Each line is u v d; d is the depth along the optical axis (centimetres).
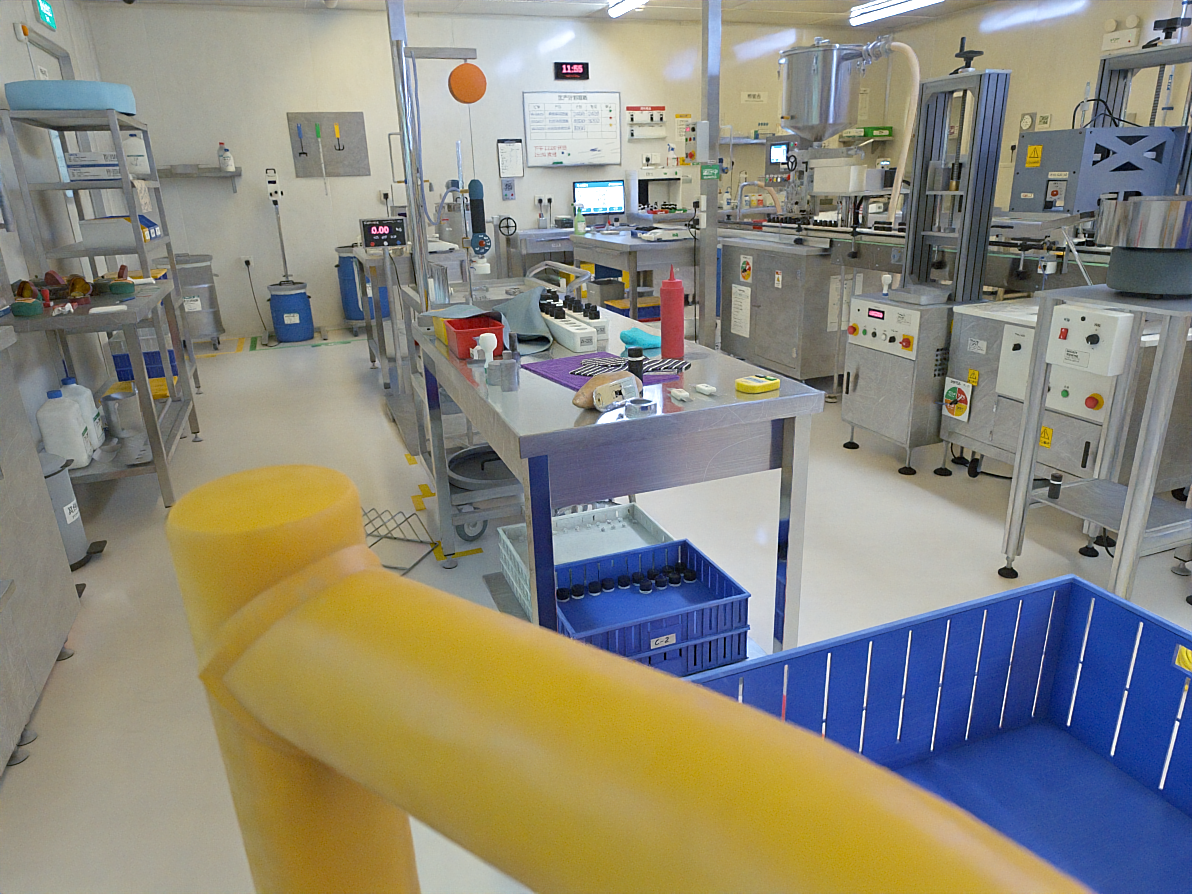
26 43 417.2
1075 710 105.9
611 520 220.3
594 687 24.9
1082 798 96.6
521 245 672.9
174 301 449.7
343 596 31.2
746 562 255.0
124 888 143.8
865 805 19.8
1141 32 575.8
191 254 638.5
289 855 36.0
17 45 401.6
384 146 665.3
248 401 468.1
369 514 302.4
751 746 22.0
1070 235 377.2
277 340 645.7
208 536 30.9
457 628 28.5
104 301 306.8
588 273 259.6
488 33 667.6
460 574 253.9
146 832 156.2
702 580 186.3
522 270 680.2
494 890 140.8
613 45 707.0
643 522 216.2
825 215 553.3
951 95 306.4
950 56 738.2
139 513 311.0
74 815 161.1
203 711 191.8
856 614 223.3
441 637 28.1
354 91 645.0
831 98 403.6
